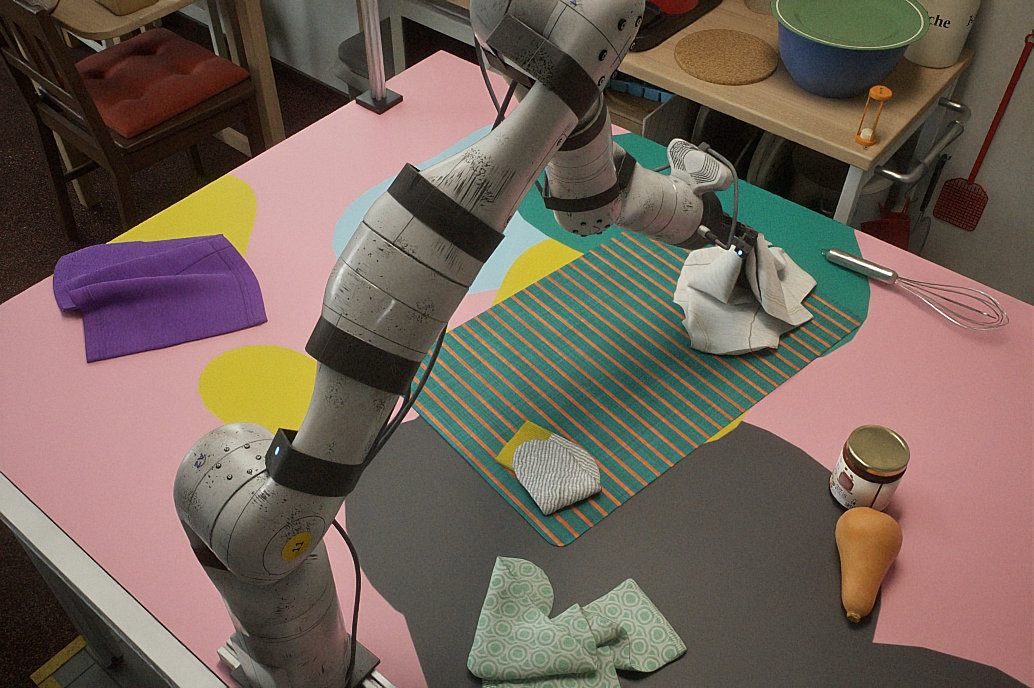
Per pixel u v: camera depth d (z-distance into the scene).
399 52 2.223
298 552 0.701
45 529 1.071
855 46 1.521
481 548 1.055
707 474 1.127
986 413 1.195
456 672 0.955
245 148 2.776
